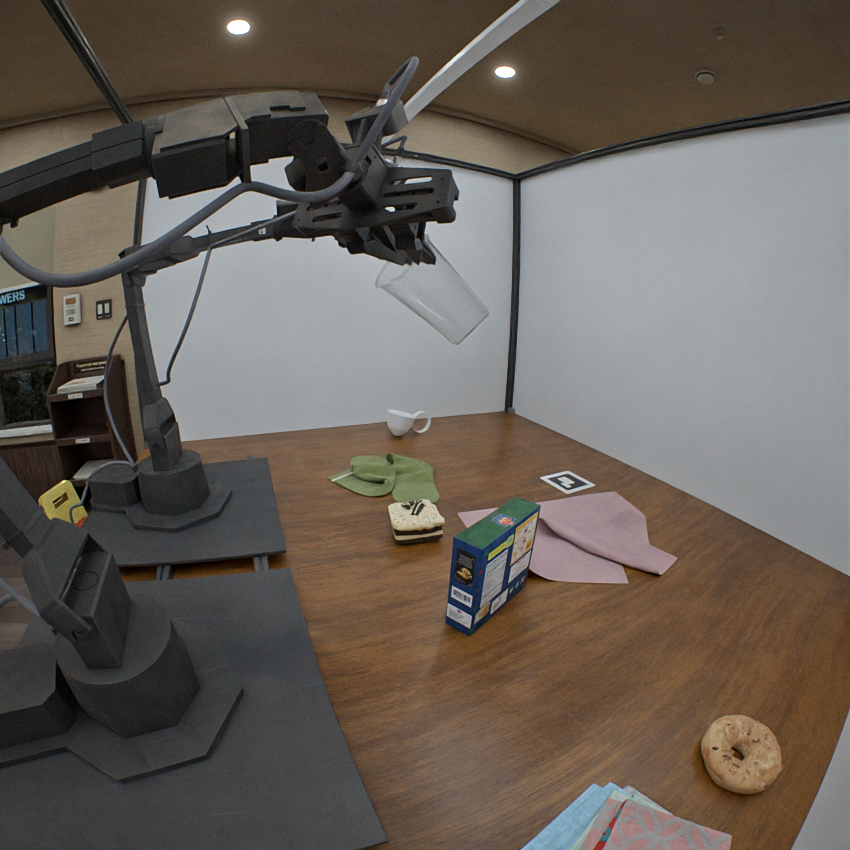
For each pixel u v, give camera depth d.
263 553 0.527
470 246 1.200
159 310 0.897
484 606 0.429
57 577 0.185
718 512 0.668
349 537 0.629
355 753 0.265
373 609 0.468
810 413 0.472
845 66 0.623
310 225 0.323
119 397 1.930
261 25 1.122
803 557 0.461
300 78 1.714
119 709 0.193
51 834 0.101
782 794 0.142
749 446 0.610
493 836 0.182
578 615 0.446
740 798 0.155
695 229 0.653
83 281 0.139
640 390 0.886
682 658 0.339
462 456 0.990
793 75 0.827
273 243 0.975
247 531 0.575
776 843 0.109
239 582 0.456
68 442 1.661
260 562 0.517
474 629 0.427
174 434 0.612
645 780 0.205
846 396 0.398
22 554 0.177
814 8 0.481
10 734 0.140
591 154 0.850
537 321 1.228
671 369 0.791
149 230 0.818
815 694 0.218
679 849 0.128
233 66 1.436
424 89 0.635
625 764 0.228
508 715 0.308
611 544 0.592
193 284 0.918
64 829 0.108
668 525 0.642
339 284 1.081
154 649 0.237
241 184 0.193
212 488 0.685
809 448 0.477
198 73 1.412
